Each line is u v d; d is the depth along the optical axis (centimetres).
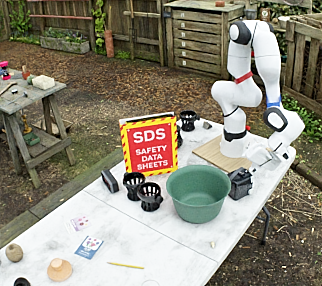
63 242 135.7
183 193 154.1
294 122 136.2
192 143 194.7
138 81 473.6
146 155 164.5
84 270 123.3
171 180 146.2
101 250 131.7
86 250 131.6
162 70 507.1
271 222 236.8
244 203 150.3
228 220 142.1
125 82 474.9
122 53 578.8
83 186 284.2
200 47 462.7
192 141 196.5
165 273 121.0
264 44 134.9
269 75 139.0
